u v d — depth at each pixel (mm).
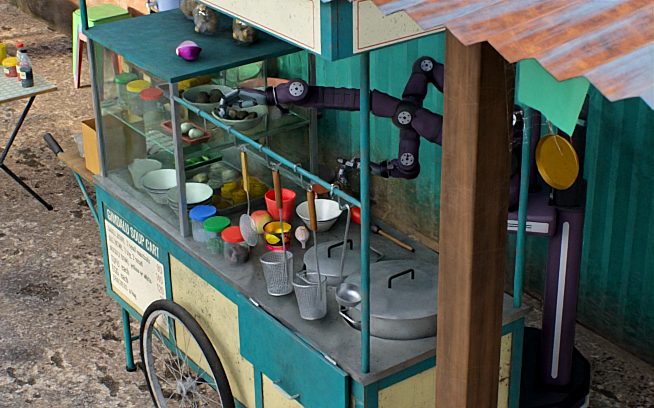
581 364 4605
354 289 3549
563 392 4445
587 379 4521
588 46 1384
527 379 4523
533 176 4231
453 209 1948
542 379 4462
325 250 4006
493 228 1952
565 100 1644
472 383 2062
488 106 1846
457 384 2072
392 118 4016
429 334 3643
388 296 3676
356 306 3656
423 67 4385
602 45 1389
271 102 3970
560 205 4155
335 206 4298
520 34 1429
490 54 1809
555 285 4276
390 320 3606
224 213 4363
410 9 1527
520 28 1435
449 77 1866
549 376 4443
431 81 4423
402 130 4347
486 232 1946
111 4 7939
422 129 3997
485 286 1992
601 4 1487
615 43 1394
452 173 1925
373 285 3737
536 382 4492
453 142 1902
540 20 1450
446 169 1935
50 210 6435
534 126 4147
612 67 1317
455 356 2055
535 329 4831
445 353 2077
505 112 1873
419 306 3634
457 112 1873
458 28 1469
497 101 1853
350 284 3546
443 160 1935
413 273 3752
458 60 1838
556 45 1391
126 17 7779
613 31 1407
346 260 3943
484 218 1931
